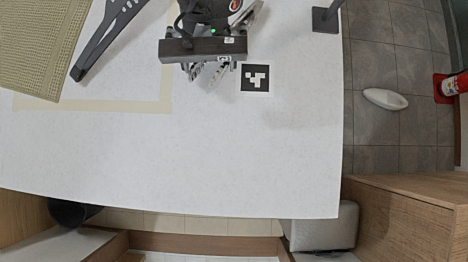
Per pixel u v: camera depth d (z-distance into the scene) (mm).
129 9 568
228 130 562
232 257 1409
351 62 1447
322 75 566
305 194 557
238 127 562
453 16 1450
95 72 566
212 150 560
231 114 563
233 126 562
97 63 567
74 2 570
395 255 788
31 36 567
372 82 1443
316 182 558
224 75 566
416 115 1437
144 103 563
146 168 559
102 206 1372
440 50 1452
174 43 367
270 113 563
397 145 1431
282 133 562
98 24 570
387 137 1432
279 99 564
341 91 565
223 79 565
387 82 1443
